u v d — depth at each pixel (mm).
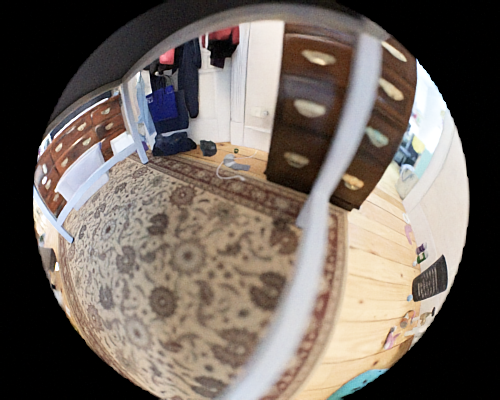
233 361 186
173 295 323
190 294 339
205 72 610
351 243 499
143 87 502
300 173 584
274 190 706
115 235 423
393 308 210
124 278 306
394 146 271
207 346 218
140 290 299
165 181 714
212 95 778
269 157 602
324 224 306
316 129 417
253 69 597
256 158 944
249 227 542
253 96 754
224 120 950
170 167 821
